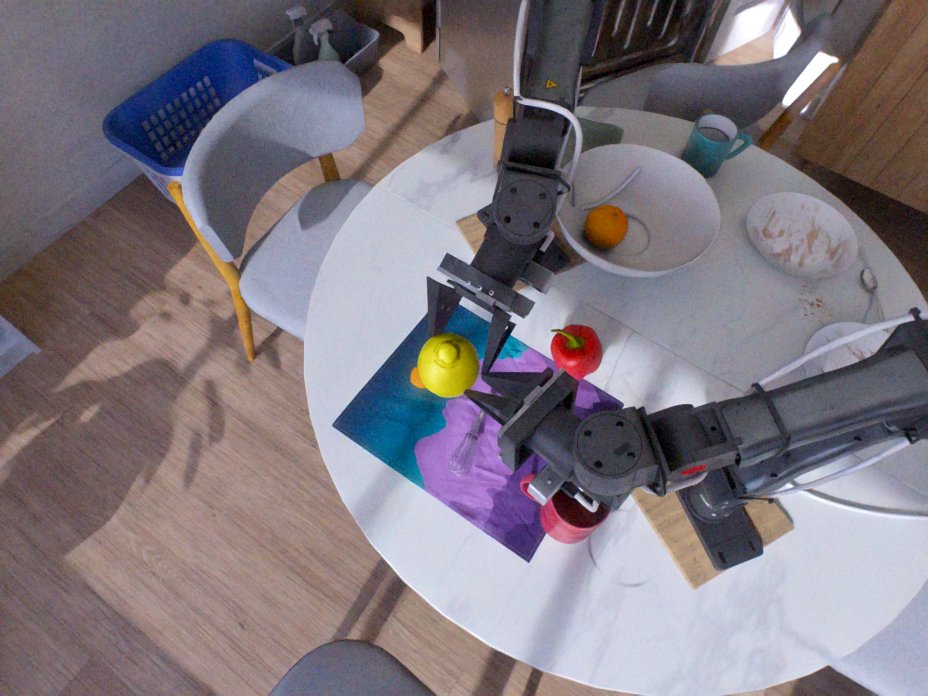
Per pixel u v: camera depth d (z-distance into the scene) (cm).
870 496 91.9
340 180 156.1
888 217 218.4
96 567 153.7
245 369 181.4
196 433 171.4
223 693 141.6
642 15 193.3
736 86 133.5
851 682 146.9
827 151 200.7
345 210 150.2
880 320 106.6
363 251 110.5
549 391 62.4
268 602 151.2
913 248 212.0
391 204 116.0
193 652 145.4
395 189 117.8
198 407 175.2
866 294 109.7
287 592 152.5
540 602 83.3
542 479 66.3
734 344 103.8
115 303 190.7
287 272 140.9
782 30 253.7
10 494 161.6
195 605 150.3
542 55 69.4
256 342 185.8
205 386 178.3
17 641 145.2
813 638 82.2
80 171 197.6
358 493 89.6
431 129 231.9
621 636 81.6
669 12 198.2
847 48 217.3
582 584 84.5
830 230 115.6
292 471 167.2
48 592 150.6
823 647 81.7
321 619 149.8
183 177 111.3
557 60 69.1
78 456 167.2
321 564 155.9
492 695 143.2
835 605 84.3
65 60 175.5
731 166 123.7
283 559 156.2
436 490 90.1
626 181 114.6
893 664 106.1
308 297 138.0
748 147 126.5
